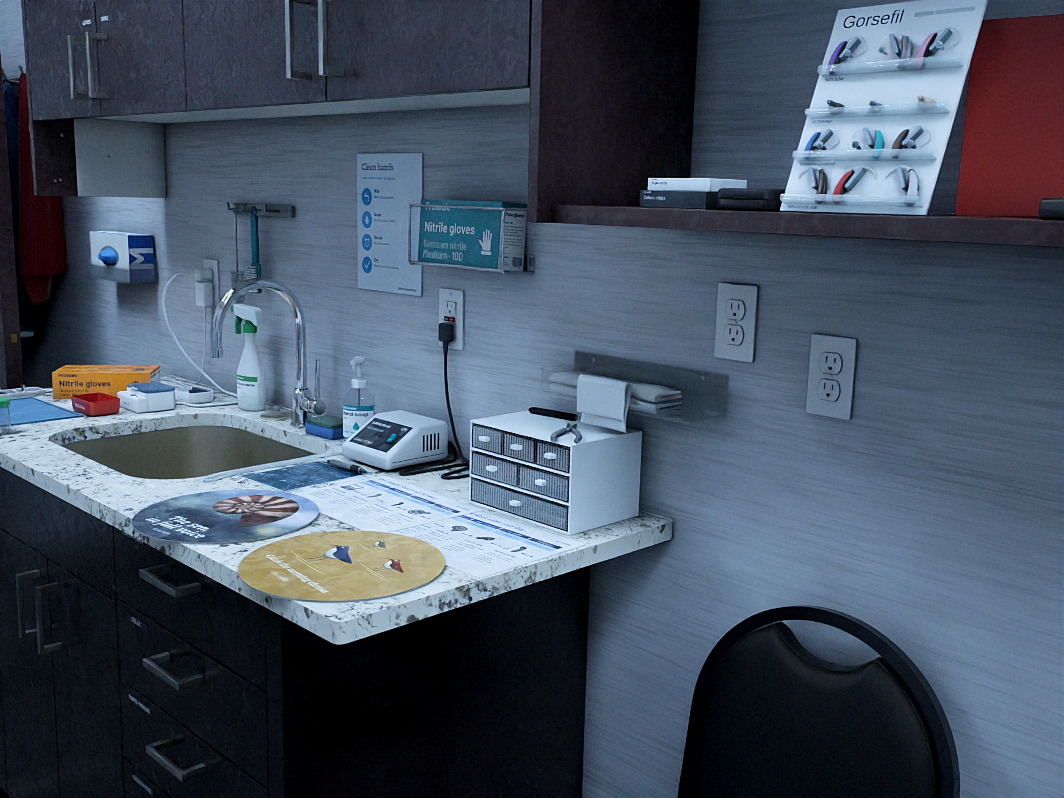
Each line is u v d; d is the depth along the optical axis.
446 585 1.453
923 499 1.454
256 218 2.524
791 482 1.598
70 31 2.418
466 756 1.763
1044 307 1.317
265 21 1.861
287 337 2.543
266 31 1.862
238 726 1.593
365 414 2.226
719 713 1.606
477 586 1.476
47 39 2.510
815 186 1.217
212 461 2.532
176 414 2.491
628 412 1.811
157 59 2.149
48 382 3.628
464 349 2.093
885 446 1.485
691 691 1.781
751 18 1.560
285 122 2.446
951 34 1.163
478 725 1.772
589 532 1.697
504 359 2.015
